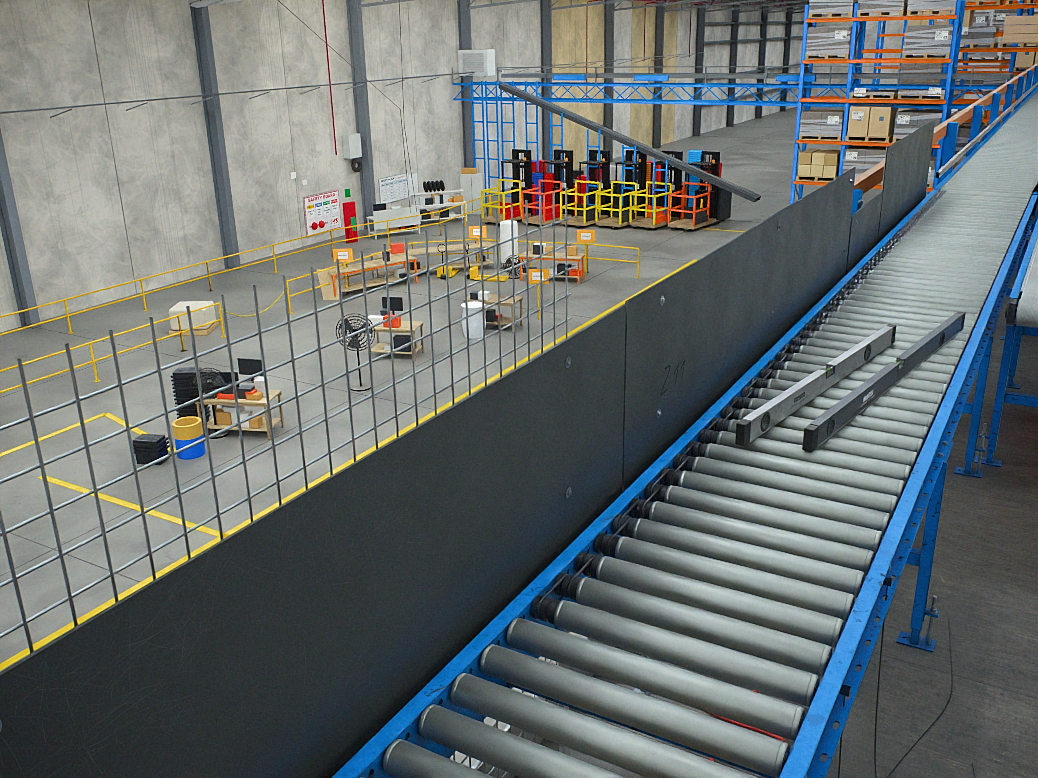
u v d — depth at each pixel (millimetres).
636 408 2153
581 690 1454
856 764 2318
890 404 2526
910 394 2579
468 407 1513
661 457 2236
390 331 1367
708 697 1438
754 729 2434
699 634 1614
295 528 1202
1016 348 4602
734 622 1597
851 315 3275
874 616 1847
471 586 1614
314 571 1248
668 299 2213
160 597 1026
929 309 3311
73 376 931
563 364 1786
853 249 4035
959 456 3945
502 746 1338
